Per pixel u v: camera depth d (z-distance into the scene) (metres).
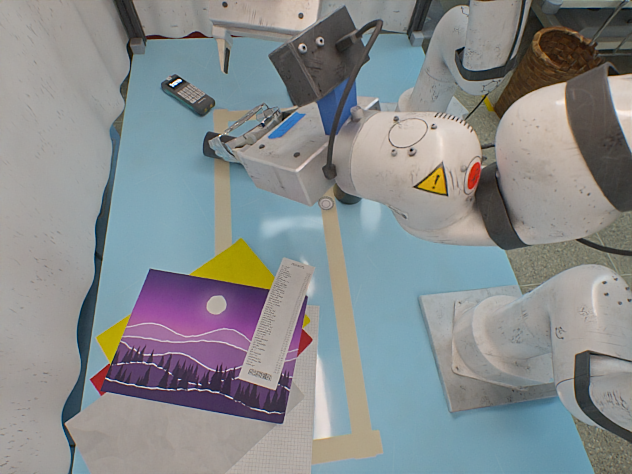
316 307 0.657
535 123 0.221
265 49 0.978
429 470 0.551
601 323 0.369
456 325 0.631
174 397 0.572
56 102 0.588
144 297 0.645
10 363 0.438
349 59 0.285
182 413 0.562
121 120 1.960
